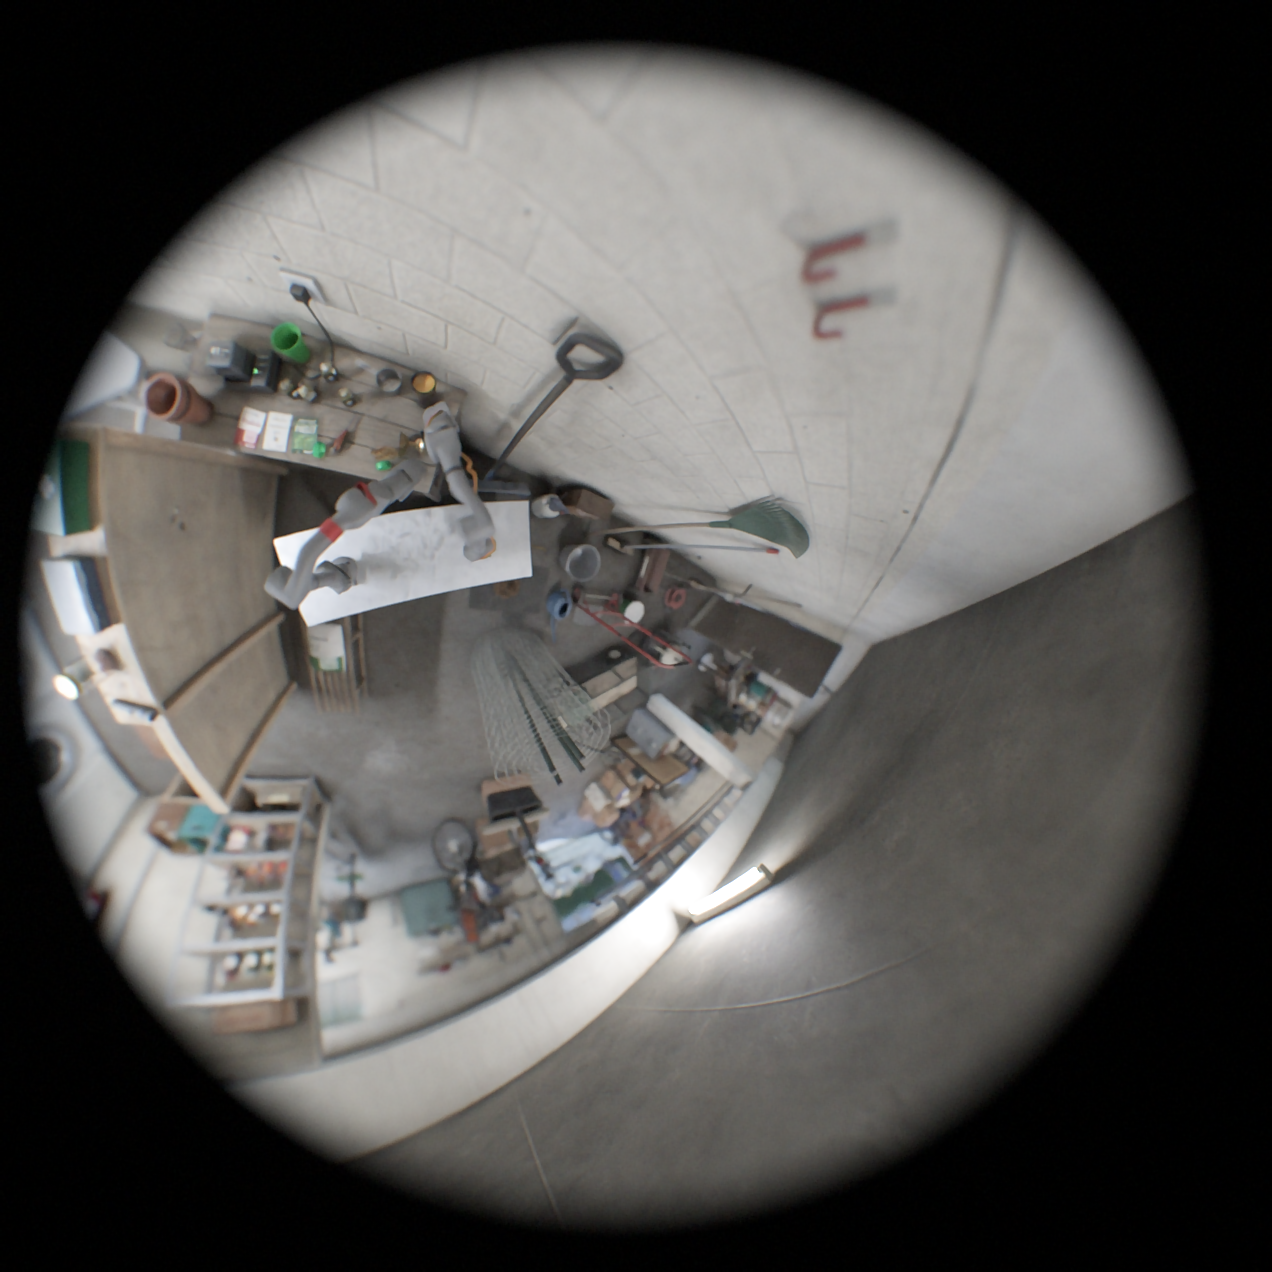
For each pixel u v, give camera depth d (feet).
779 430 1.175
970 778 0.560
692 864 4.149
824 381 0.647
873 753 2.143
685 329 0.710
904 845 0.762
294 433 0.825
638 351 0.957
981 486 0.438
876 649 4.967
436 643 4.999
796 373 0.696
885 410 0.567
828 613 5.709
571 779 11.664
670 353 0.908
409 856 6.928
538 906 10.449
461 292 0.538
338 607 1.847
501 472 4.218
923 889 0.420
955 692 1.065
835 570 2.896
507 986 5.380
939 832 0.568
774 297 0.382
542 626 6.710
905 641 2.897
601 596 7.136
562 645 7.449
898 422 0.569
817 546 2.569
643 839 17.137
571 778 11.612
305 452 0.983
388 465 1.535
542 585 6.124
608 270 0.454
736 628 9.908
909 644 2.649
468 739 6.714
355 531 1.692
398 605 4.091
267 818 1.918
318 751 3.582
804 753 7.193
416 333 0.795
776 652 8.437
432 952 5.455
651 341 0.854
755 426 1.259
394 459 1.607
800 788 4.484
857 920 0.630
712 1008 0.711
